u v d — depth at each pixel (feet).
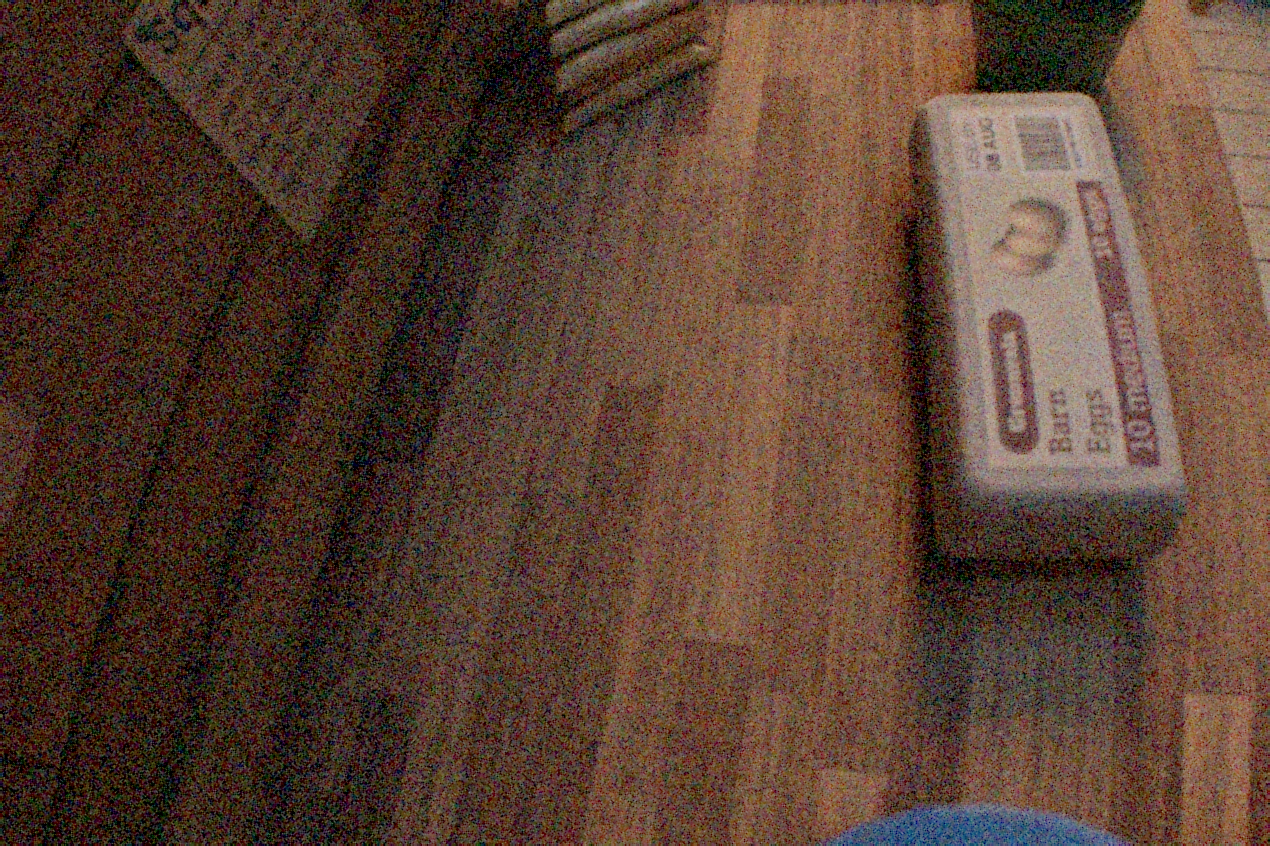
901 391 1.339
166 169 1.128
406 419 1.582
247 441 1.360
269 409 1.412
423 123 1.708
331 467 1.494
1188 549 1.099
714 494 1.349
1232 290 1.244
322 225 1.516
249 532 1.325
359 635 1.407
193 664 1.240
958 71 1.608
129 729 1.100
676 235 1.602
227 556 1.320
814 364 1.403
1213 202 1.323
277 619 1.355
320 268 1.523
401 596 1.419
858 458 1.310
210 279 1.247
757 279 1.508
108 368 1.061
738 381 1.427
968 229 1.156
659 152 1.713
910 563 1.215
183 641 1.219
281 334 1.430
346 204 1.583
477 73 1.915
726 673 1.219
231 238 1.285
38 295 0.933
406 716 1.319
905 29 1.699
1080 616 1.109
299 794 1.303
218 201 1.245
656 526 1.352
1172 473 0.929
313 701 1.374
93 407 1.038
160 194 1.124
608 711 1.240
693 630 1.261
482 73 1.939
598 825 1.166
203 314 1.239
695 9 1.668
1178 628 1.057
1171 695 1.021
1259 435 1.132
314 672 1.398
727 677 1.216
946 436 1.083
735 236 1.564
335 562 1.485
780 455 1.348
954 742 1.087
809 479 1.317
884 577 1.217
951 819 0.514
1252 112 4.608
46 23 0.874
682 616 1.275
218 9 1.166
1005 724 1.077
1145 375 0.990
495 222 1.748
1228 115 4.647
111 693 1.070
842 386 1.371
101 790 1.037
